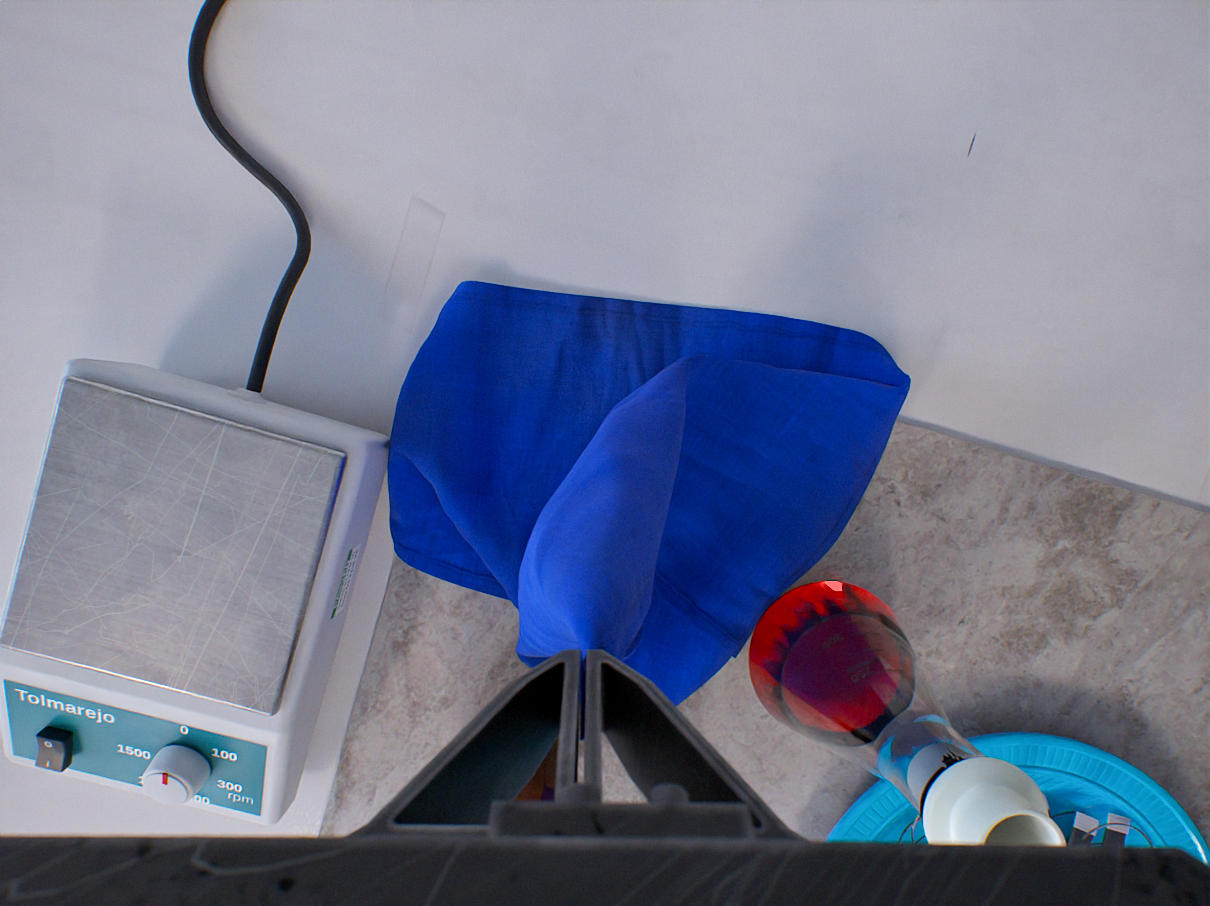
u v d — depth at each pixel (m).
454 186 0.356
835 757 0.381
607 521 0.179
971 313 0.369
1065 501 0.375
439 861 0.055
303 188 0.354
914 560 0.375
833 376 0.349
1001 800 0.210
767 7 0.355
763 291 0.365
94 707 0.317
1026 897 0.054
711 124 0.358
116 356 0.357
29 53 0.345
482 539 0.352
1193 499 0.380
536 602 0.199
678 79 0.356
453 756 0.100
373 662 0.369
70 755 0.328
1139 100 0.364
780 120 0.359
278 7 0.347
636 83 0.355
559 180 0.358
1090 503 0.375
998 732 0.383
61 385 0.297
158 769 0.312
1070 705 0.383
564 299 0.358
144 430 0.299
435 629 0.369
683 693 0.353
